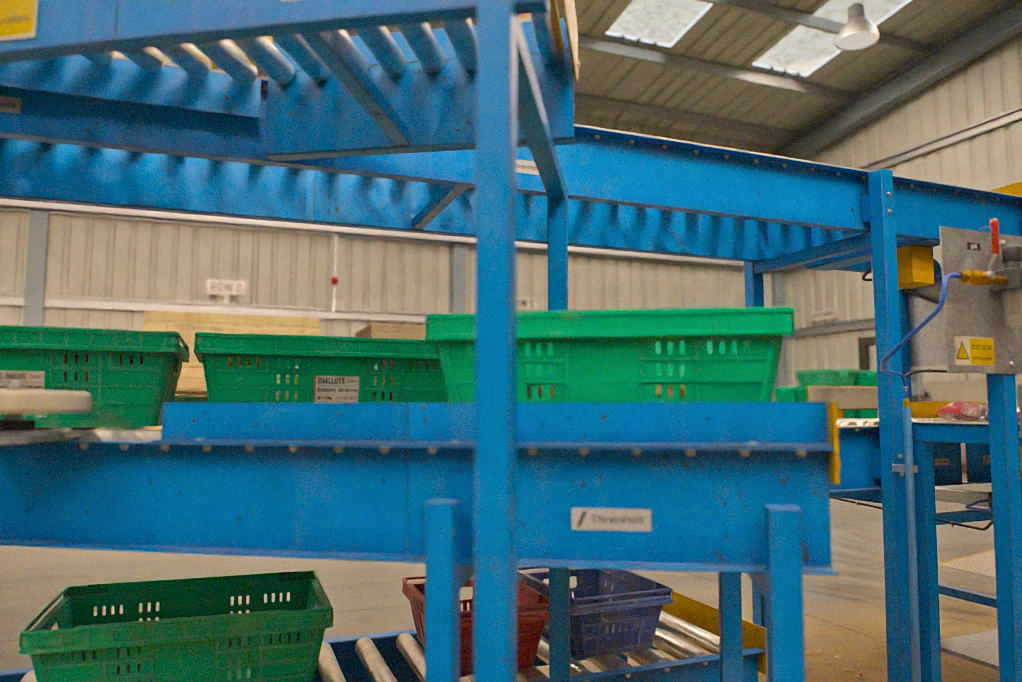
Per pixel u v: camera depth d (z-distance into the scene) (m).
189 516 1.229
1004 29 9.187
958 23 9.823
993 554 4.128
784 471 1.091
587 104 11.250
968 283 1.451
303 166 1.596
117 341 1.482
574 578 3.793
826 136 12.013
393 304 10.504
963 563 4.014
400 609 3.206
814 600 3.332
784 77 10.996
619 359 1.203
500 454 0.853
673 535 1.107
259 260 9.886
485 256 0.877
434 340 1.250
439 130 1.472
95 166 1.880
